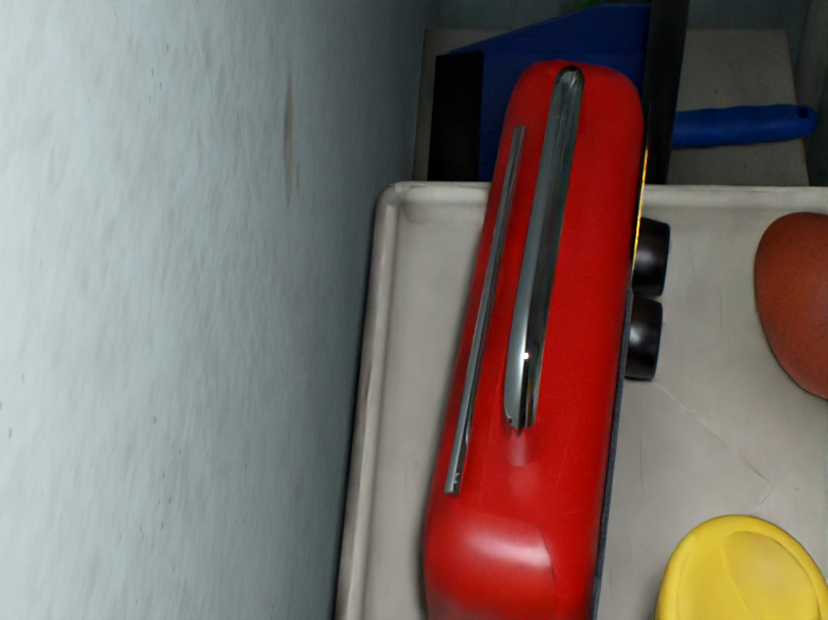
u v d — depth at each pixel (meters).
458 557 0.337
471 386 0.353
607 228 0.394
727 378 0.498
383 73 0.727
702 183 0.893
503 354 0.367
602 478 0.357
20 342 0.207
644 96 0.639
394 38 0.785
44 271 0.216
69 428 0.230
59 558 0.226
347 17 0.577
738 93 0.940
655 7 0.598
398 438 0.495
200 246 0.321
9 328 0.202
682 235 0.540
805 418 0.485
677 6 0.590
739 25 1.172
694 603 0.272
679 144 0.860
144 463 0.276
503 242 0.382
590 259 0.386
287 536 0.448
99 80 0.243
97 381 0.244
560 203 0.354
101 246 0.246
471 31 1.002
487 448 0.349
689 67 0.959
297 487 0.467
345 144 0.578
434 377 0.509
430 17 1.076
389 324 0.520
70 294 0.229
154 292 0.281
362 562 0.457
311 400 0.495
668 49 0.608
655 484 0.474
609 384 0.370
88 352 0.239
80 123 0.233
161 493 0.290
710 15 1.166
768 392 0.493
